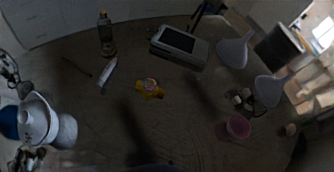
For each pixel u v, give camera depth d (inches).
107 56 11.22
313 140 48.15
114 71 10.98
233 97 15.30
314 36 183.46
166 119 10.80
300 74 100.83
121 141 8.27
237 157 11.25
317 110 53.79
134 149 8.38
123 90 10.49
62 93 7.58
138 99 10.69
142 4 53.45
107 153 7.29
